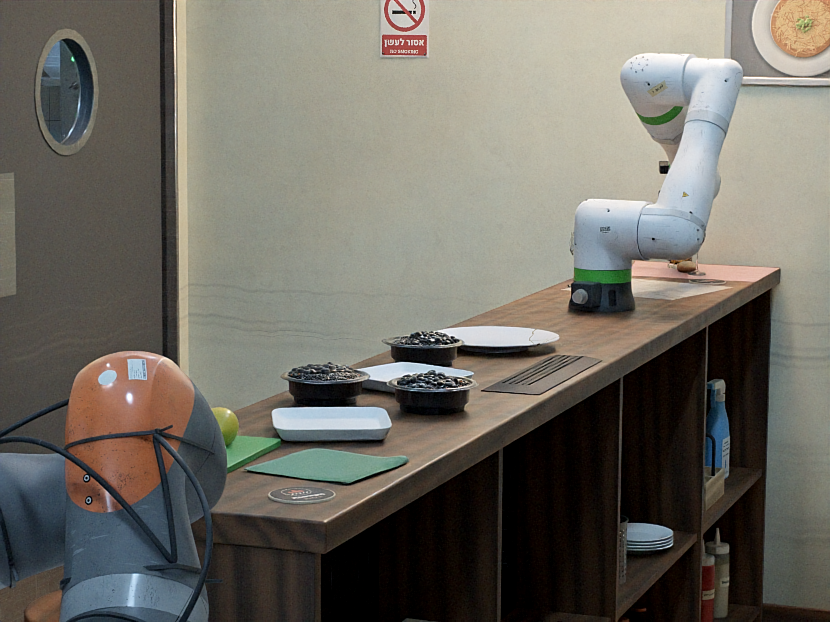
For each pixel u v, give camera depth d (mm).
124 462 1943
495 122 6044
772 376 5857
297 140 6264
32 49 5582
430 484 3201
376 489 3014
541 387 3828
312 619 2853
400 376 3925
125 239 6122
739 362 5840
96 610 1893
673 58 4996
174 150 6300
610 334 4526
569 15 5930
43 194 5676
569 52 5943
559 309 4912
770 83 5747
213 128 6355
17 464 2049
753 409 5843
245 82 6299
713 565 5648
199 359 6468
